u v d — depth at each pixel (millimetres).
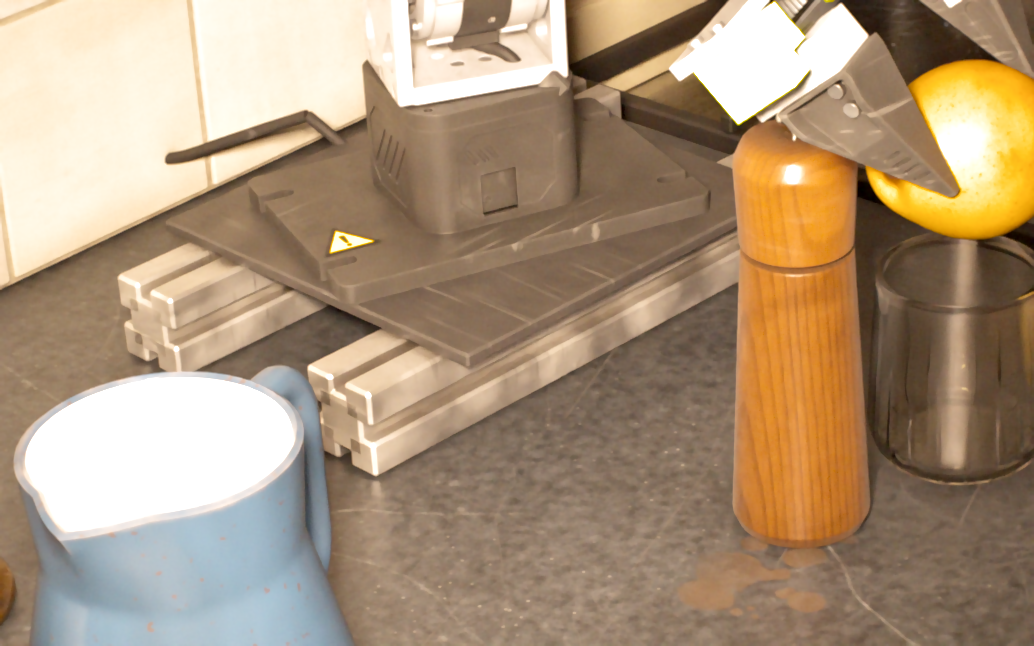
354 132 1557
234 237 1348
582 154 1383
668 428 1265
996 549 1165
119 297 1406
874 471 1224
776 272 1124
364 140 1434
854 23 962
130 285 1330
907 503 1200
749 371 1151
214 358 1340
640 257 1305
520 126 1310
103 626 929
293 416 953
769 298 1130
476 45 1310
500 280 1294
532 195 1327
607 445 1256
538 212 1331
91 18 1410
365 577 1176
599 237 1322
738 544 1181
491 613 1148
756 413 1155
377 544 1197
